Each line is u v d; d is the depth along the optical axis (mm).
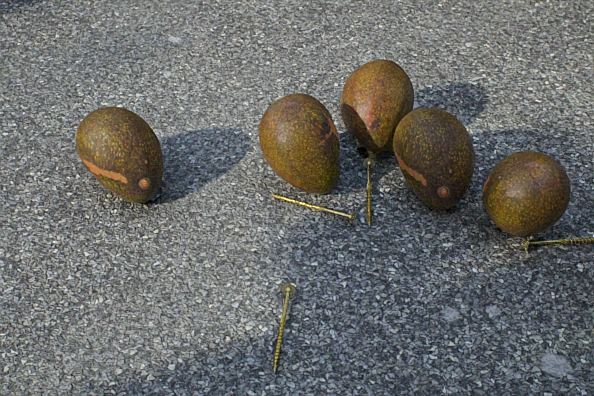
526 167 847
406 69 1118
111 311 840
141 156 915
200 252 894
